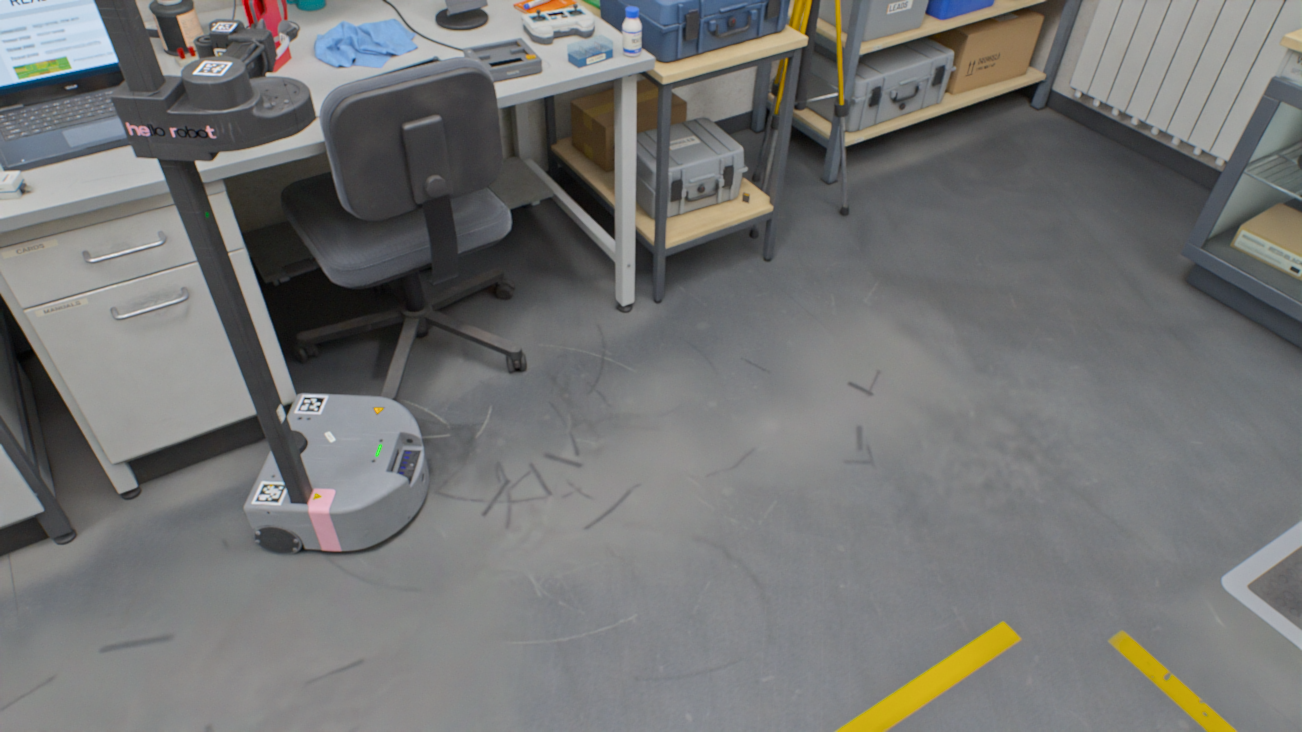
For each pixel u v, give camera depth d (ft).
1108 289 9.093
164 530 6.747
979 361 8.281
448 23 7.227
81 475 7.107
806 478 7.232
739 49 7.566
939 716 5.830
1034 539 6.853
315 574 6.494
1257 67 9.341
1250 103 9.510
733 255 9.384
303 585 6.427
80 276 5.746
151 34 6.958
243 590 6.391
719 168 8.569
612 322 8.569
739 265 9.261
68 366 6.046
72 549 6.615
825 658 6.102
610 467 7.270
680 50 7.273
